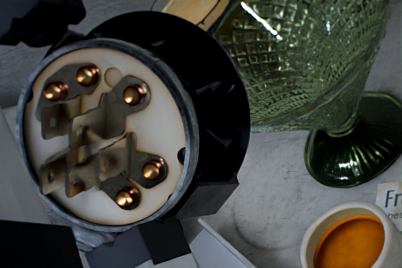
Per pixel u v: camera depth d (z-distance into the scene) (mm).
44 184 140
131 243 147
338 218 423
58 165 145
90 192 156
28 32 158
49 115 136
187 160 146
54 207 158
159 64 143
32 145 156
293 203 518
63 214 158
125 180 152
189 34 169
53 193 158
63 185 148
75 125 135
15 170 112
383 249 383
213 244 521
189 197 156
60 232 114
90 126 142
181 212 159
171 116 145
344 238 420
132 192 152
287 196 525
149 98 145
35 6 149
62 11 157
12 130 830
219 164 178
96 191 155
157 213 152
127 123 148
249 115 172
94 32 175
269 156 557
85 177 145
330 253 420
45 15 154
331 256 419
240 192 556
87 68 144
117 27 173
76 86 148
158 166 147
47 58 146
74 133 135
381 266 381
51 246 110
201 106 162
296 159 538
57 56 146
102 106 146
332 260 417
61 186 148
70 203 158
